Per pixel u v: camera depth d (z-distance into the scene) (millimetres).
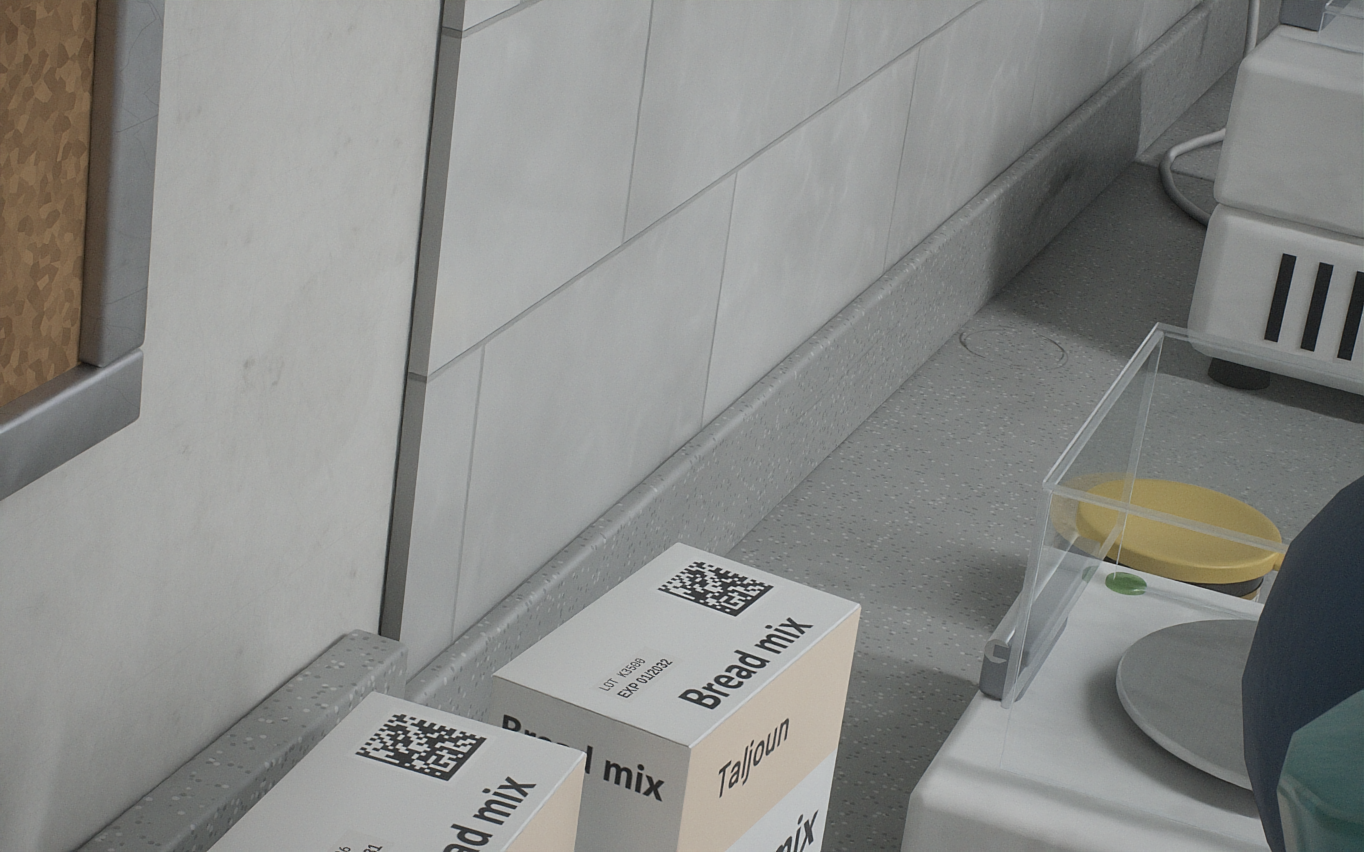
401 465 883
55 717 737
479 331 897
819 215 1183
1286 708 82
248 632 823
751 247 1115
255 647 829
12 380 656
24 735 725
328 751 667
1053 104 1496
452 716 687
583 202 948
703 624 744
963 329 1415
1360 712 64
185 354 748
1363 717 63
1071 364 1392
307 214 790
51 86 640
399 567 895
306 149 780
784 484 1210
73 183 658
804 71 1118
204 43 717
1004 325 1426
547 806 660
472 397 906
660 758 693
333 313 819
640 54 960
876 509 1221
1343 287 1346
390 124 822
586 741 701
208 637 801
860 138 1207
